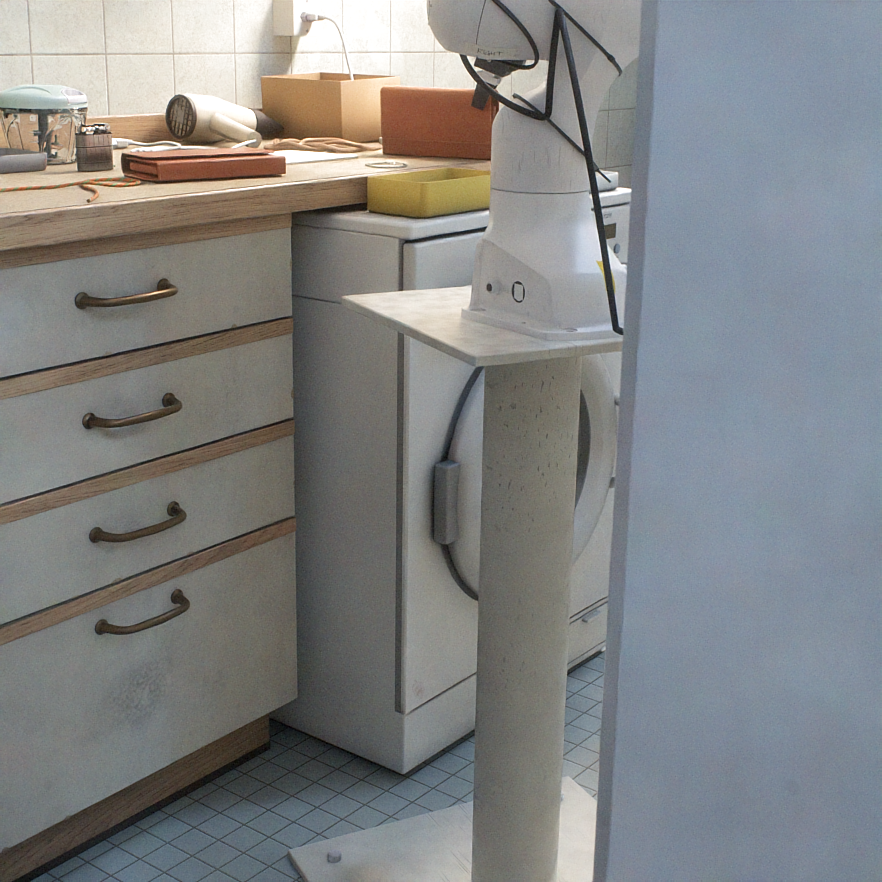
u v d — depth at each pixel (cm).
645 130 69.8
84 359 166.8
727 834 66.5
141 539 179.7
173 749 192.0
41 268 159.3
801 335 58.3
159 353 175.8
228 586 194.6
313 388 202.3
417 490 197.3
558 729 170.0
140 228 165.9
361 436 198.5
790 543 60.8
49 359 162.6
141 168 184.7
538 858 173.3
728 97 58.6
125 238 167.9
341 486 203.2
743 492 62.0
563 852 190.4
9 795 170.4
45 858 185.7
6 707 167.4
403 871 185.5
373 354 193.6
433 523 202.0
